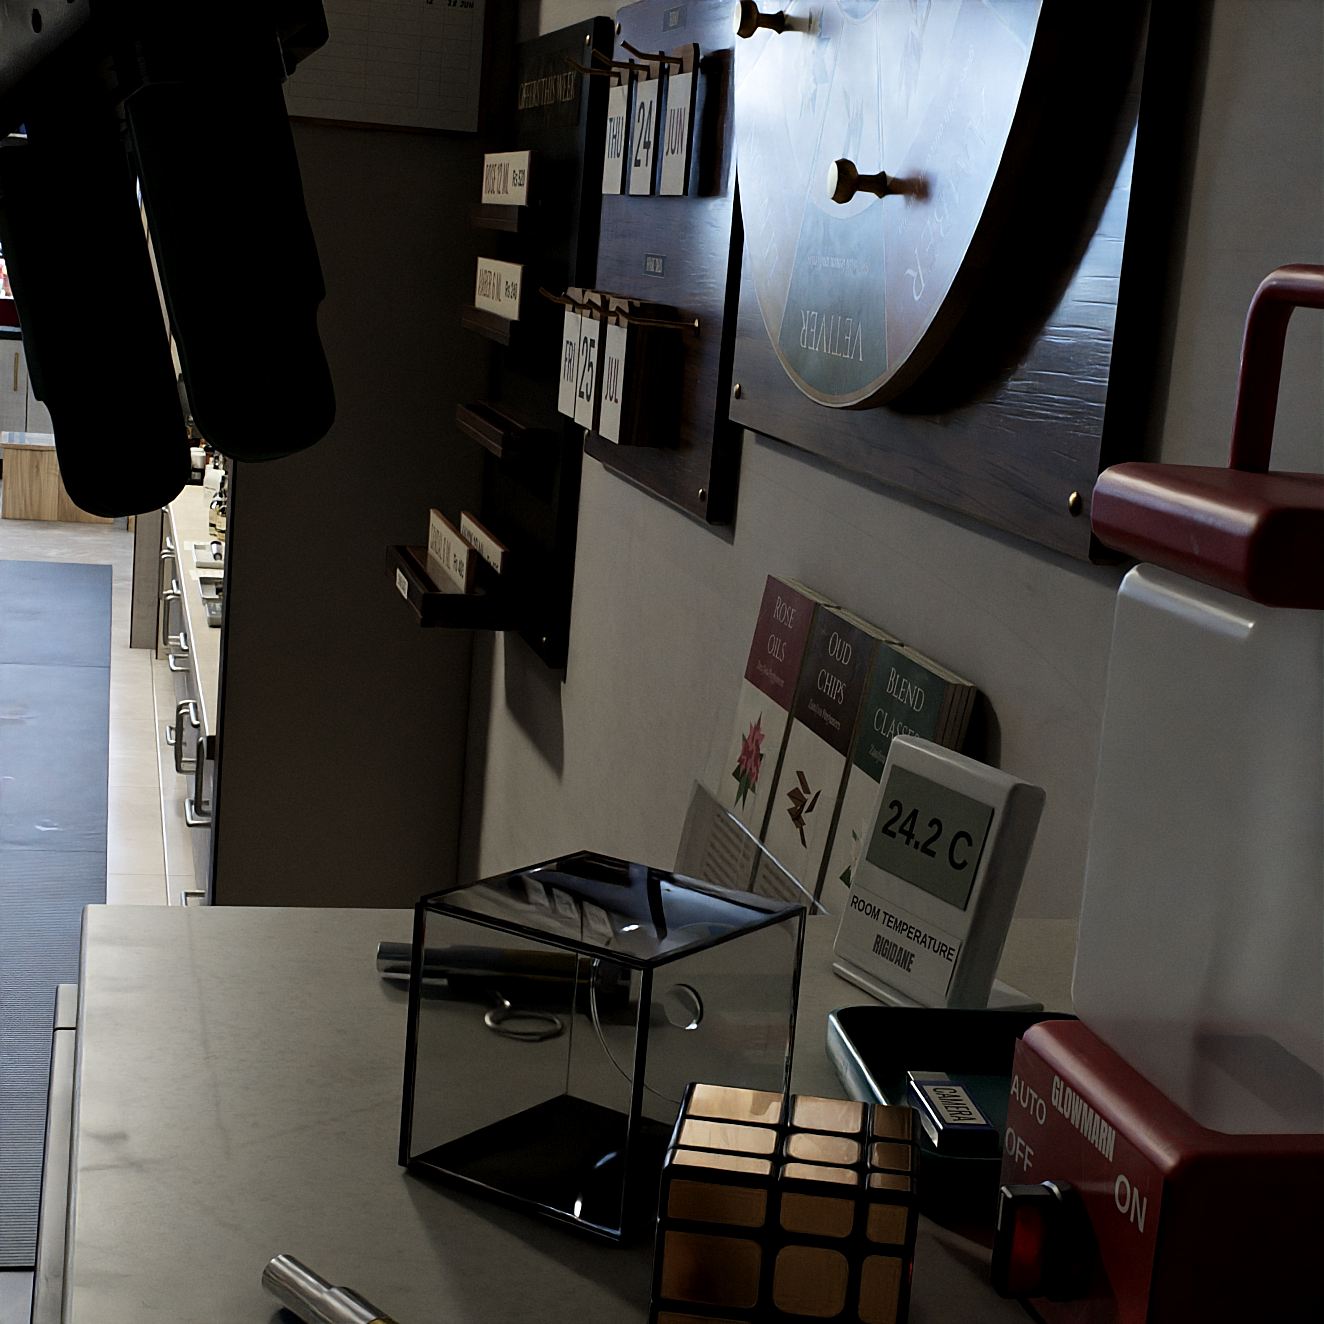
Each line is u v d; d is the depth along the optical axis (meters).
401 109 2.502
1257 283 0.862
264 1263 0.590
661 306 1.680
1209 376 0.897
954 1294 0.606
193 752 4.000
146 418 0.538
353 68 2.483
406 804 2.665
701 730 1.631
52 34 0.472
